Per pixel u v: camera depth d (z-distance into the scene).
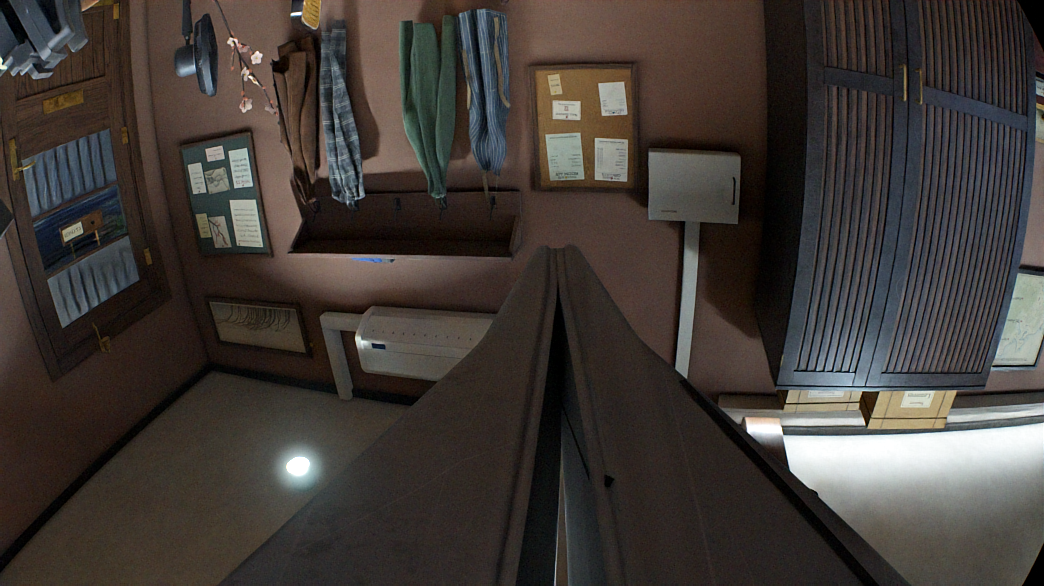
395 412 2.797
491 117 2.046
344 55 2.118
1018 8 0.800
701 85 1.843
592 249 2.246
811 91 1.230
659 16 1.771
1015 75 0.922
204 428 2.659
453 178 2.277
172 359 2.930
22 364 1.761
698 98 1.868
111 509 1.959
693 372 2.353
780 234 1.673
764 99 1.789
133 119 2.410
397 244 2.393
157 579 1.623
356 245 2.433
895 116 1.166
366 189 2.408
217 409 2.838
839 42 1.141
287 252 2.686
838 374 1.544
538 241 2.296
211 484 2.231
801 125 1.334
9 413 1.641
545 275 0.065
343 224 2.491
